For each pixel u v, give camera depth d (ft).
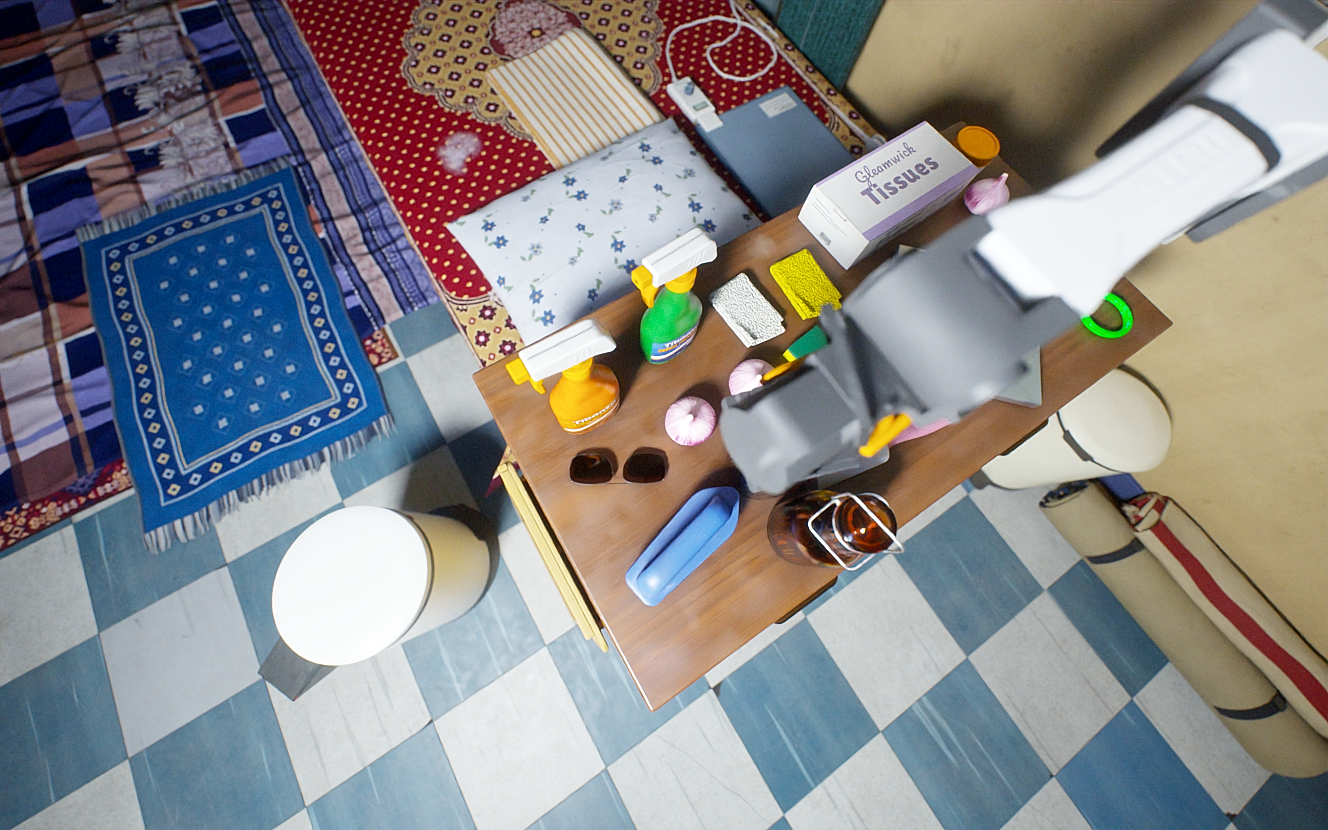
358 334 4.695
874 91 4.566
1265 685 3.647
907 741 3.793
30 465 4.155
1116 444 3.392
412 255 5.042
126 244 4.904
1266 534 3.583
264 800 3.478
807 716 3.817
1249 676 3.664
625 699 3.797
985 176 2.576
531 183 3.402
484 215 3.265
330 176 5.326
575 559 1.834
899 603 4.132
